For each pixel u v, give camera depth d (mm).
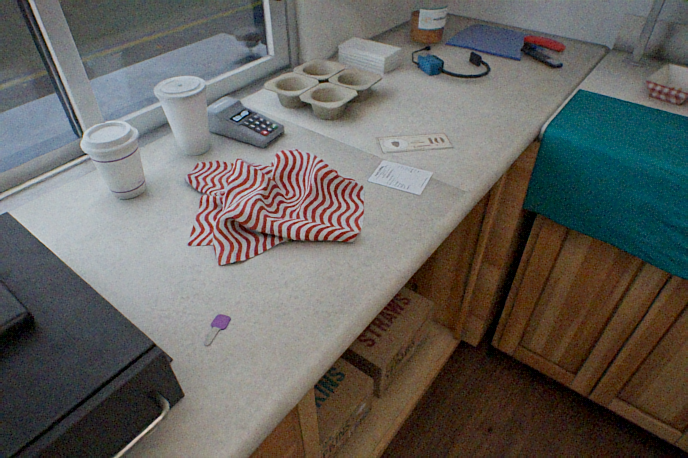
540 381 1569
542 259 1216
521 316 1375
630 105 1079
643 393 1242
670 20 1259
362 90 1049
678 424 1228
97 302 508
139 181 812
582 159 983
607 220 1019
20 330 471
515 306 1368
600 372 1297
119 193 806
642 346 1163
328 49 1312
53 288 525
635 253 1011
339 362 1281
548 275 1245
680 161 893
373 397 1381
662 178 901
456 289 1435
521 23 1512
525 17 1494
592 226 1049
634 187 944
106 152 734
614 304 1162
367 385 1227
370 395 1277
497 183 1107
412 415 1484
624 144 944
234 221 727
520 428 1446
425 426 1455
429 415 1483
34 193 836
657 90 1087
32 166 865
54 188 847
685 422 1214
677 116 1037
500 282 1398
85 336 474
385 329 1365
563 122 1017
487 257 1307
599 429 1438
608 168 958
